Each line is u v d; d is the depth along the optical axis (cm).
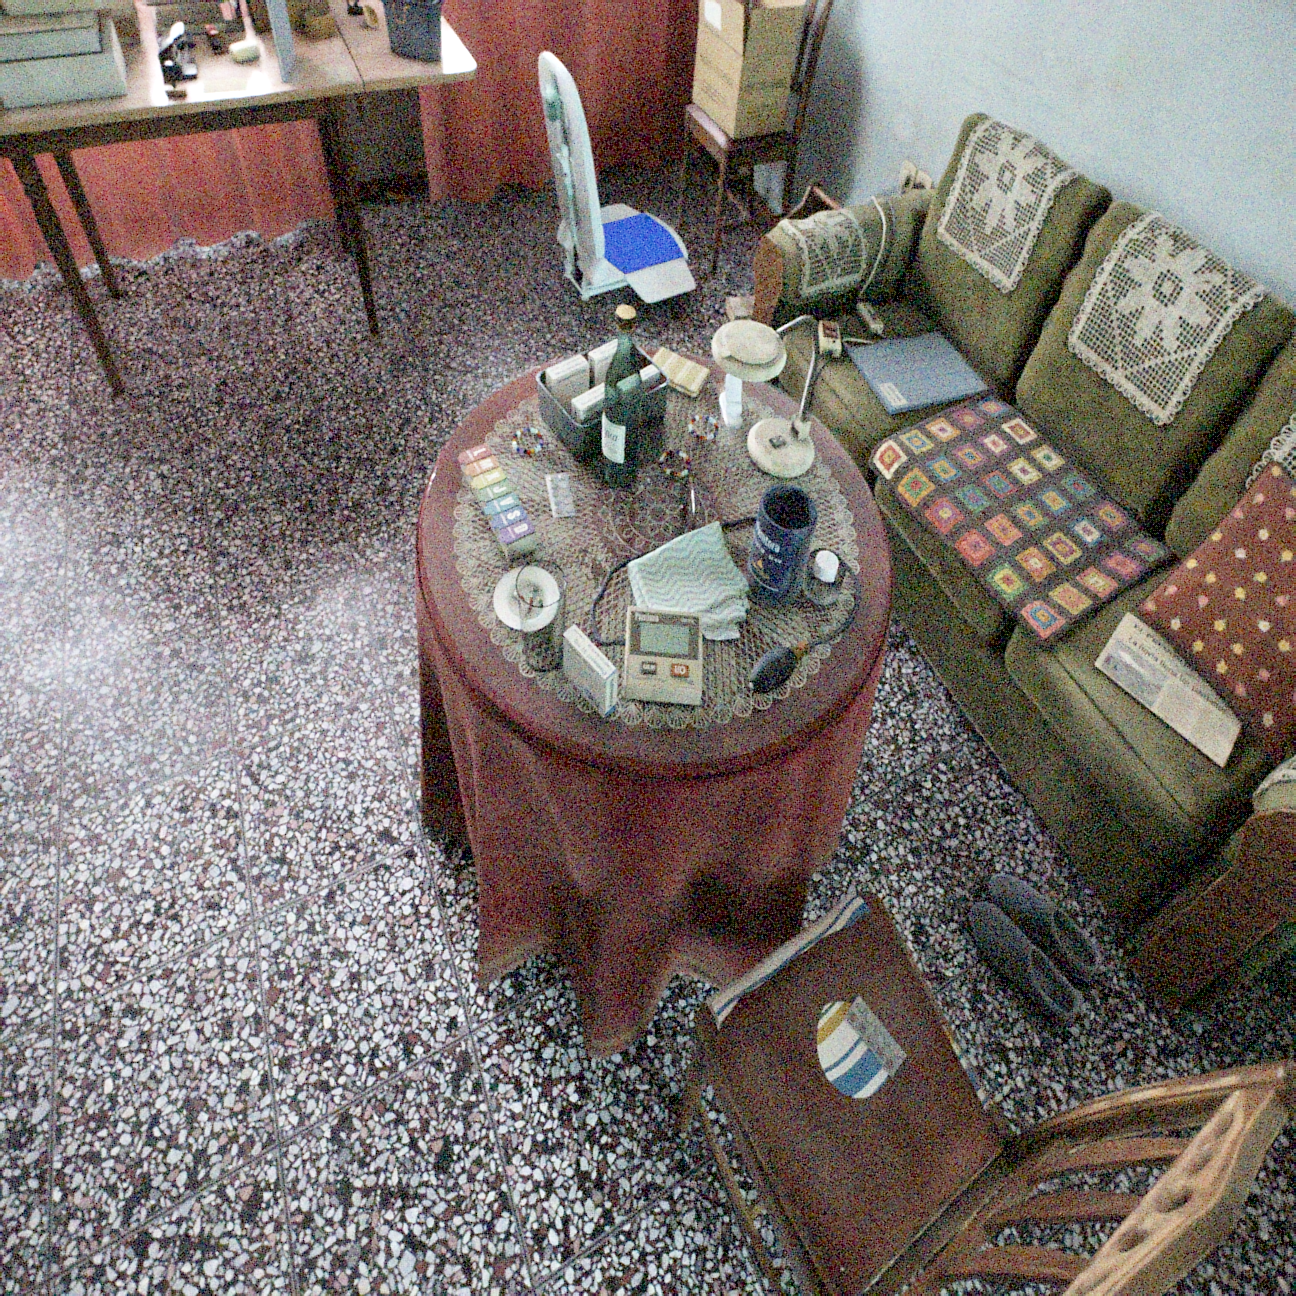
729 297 334.3
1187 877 170.5
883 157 298.5
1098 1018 171.3
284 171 321.5
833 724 118.2
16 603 212.4
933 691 220.0
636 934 130.7
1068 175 202.6
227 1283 133.8
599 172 394.2
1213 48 190.7
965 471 204.0
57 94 212.6
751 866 129.7
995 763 207.7
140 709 196.6
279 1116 148.5
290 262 322.6
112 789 183.7
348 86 237.8
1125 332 191.4
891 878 186.4
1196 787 153.5
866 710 144.9
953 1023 168.2
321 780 189.3
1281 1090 73.0
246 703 200.1
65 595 215.2
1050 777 183.6
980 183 221.4
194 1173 142.3
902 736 210.3
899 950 128.6
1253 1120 71.1
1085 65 220.2
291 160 323.6
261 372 279.0
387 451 260.0
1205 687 167.7
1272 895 138.4
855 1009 120.9
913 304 252.0
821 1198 106.6
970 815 198.0
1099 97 218.6
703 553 131.1
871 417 215.4
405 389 280.0
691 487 137.2
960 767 206.1
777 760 113.4
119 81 217.6
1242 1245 148.9
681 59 378.3
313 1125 148.1
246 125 238.8
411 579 228.6
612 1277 138.5
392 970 165.4
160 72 231.0
